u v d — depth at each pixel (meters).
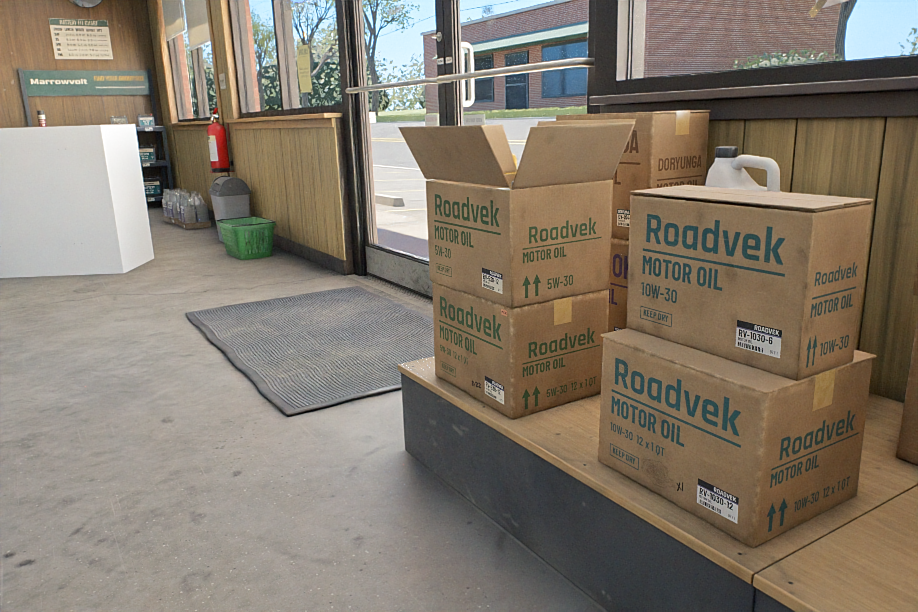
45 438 2.083
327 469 1.840
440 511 1.625
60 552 1.516
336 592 1.357
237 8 5.432
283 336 2.981
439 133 1.449
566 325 1.520
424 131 1.496
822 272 0.981
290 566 1.442
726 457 1.047
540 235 1.433
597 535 1.268
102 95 7.813
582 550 1.314
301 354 2.739
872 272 1.543
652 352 1.146
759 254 1.022
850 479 1.136
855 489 1.151
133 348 2.909
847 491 1.139
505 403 1.510
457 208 1.546
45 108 7.553
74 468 1.892
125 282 4.167
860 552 1.016
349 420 2.137
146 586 1.394
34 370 2.681
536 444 1.381
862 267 1.032
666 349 1.156
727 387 1.025
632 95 1.972
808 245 0.955
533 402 1.517
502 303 1.457
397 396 2.310
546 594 1.331
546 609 1.291
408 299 3.553
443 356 1.719
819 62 1.665
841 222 0.980
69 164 4.251
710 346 1.124
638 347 1.172
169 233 6.041
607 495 1.215
